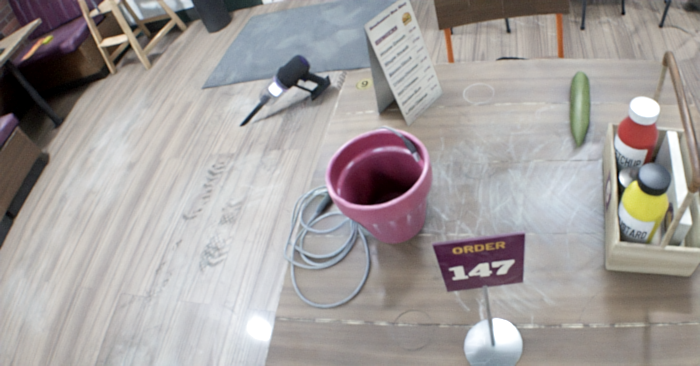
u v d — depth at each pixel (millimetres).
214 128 2073
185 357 1414
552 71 815
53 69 2557
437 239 648
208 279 1579
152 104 2339
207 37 2674
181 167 1957
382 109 812
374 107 823
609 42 2011
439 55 2100
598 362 522
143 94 2435
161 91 2400
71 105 2645
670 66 482
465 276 373
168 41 2797
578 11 2189
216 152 1967
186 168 1945
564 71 811
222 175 1872
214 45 2581
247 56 2396
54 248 1832
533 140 725
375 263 640
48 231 1914
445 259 345
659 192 471
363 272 635
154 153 2063
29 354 1503
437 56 2098
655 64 797
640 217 505
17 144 2005
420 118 788
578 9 2200
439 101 806
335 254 658
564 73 808
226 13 2654
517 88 799
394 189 684
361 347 575
